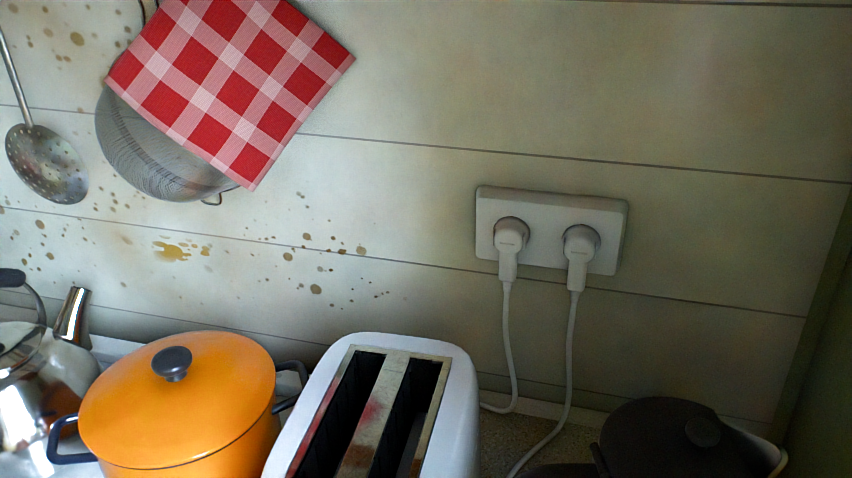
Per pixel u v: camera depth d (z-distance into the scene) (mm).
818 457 666
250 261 864
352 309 858
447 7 630
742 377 749
